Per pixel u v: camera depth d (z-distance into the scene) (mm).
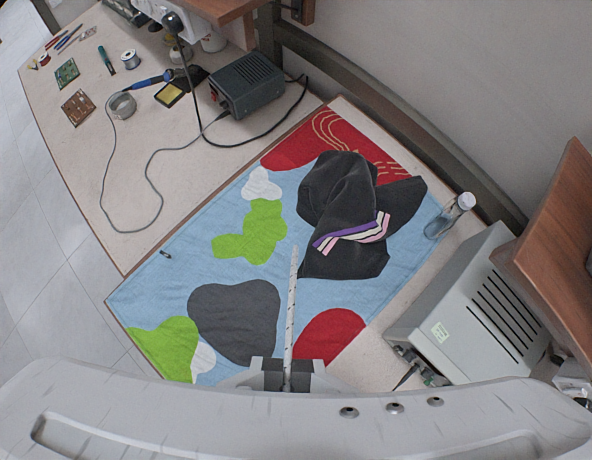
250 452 71
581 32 232
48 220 1525
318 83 824
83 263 1468
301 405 96
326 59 679
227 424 82
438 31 434
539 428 69
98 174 756
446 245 651
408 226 659
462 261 529
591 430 50
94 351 1353
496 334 450
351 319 608
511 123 457
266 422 85
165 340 588
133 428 71
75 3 1757
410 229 658
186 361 579
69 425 65
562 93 330
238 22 425
